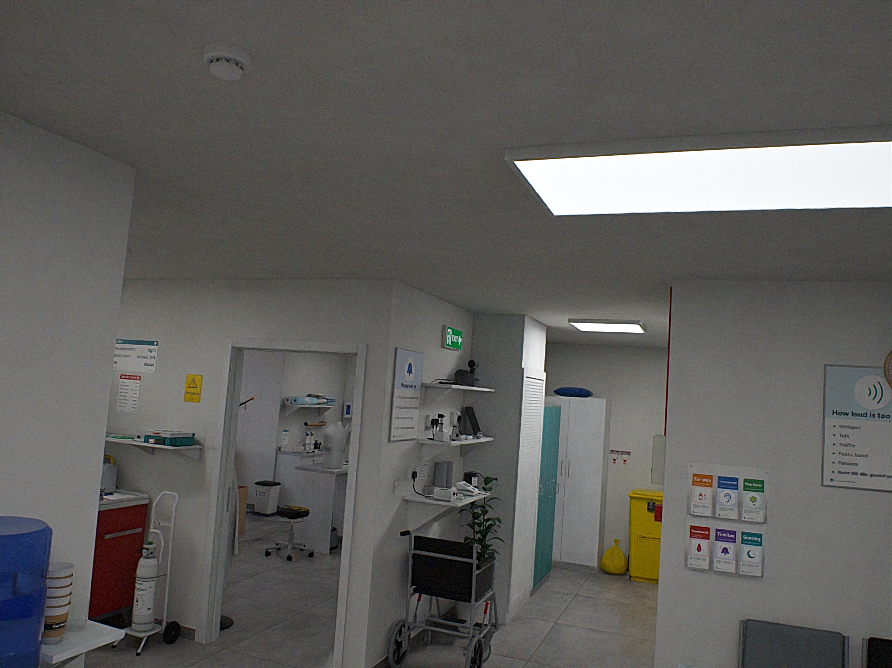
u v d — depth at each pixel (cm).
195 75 155.8
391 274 409.3
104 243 219.5
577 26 124.5
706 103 151.7
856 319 328.1
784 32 120.4
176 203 274.7
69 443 209.3
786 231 251.1
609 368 777.8
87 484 216.0
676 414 354.7
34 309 196.6
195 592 455.2
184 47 142.5
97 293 217.7
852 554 317.3
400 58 141.8
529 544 589.5
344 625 410.1
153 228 325.2
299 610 530.8
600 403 730.1
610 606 599.6
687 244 282.9
